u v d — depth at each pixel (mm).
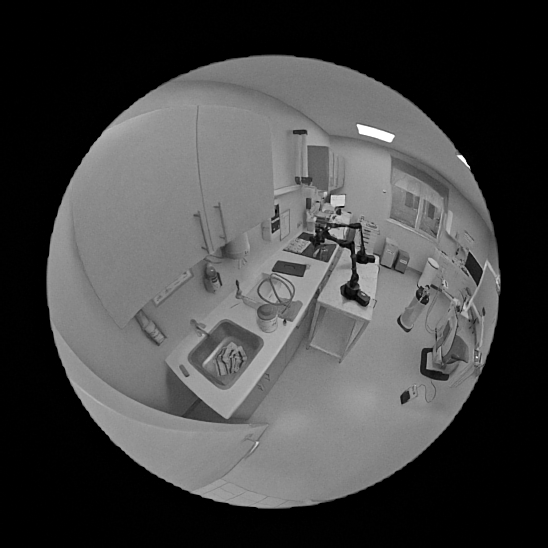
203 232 500
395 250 2674
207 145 373
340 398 1283
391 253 2770
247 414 1005
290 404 1307
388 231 2818
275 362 1099
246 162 570
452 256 1788
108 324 437
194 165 383
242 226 720
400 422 716
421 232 2288
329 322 2099
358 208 2952
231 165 514
